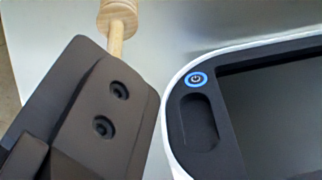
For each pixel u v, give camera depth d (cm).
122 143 6.2
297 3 16.1
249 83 15.9
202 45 17.8
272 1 16.0
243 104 14.9
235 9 16.3
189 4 16.0
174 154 13.1
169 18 16.5
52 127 6.1
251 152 12.7
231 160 12.2
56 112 6.3
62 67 7.1
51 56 17.7
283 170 11.6
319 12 16.5
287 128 13.1
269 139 13.0
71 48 7.7
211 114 15.1
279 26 17.1
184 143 13.4
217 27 17.1
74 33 16.8
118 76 7.2
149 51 17.9
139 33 17.1
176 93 16.0
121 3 13.3
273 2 16.1
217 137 14.0
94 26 16.6
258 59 16.8
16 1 15.2
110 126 6.4
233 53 17.5
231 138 13.0
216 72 17.2
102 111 6.3
